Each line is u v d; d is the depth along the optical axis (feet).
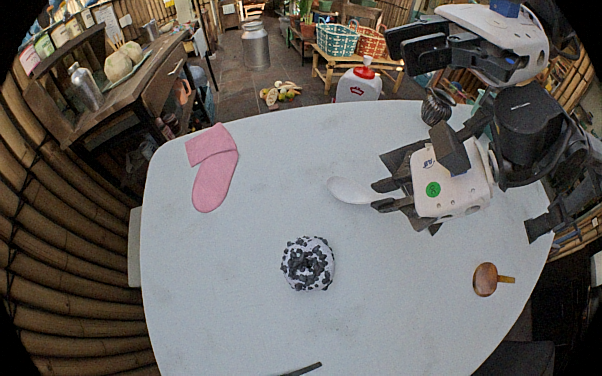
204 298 0.757
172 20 5.140
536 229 0.767
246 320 0.724
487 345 0.525
